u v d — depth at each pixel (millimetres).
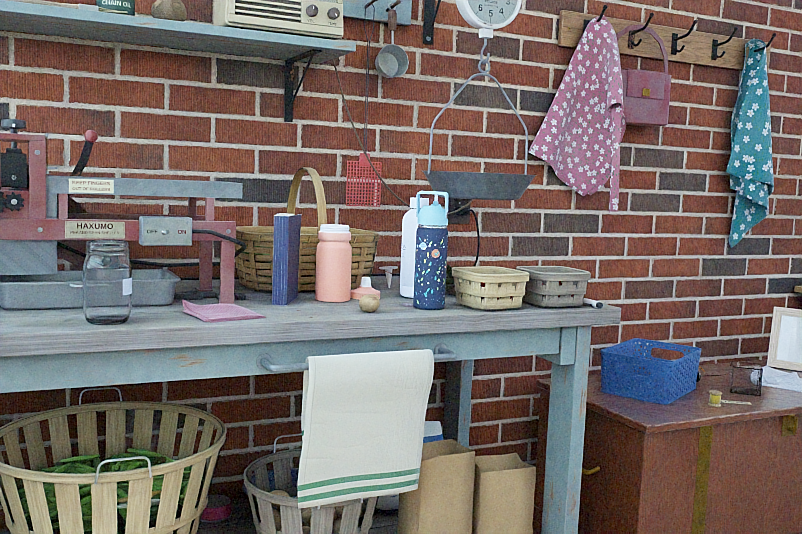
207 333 1340
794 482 2169
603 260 2449
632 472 1951
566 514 1753
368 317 1478
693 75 2518
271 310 1511
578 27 2286
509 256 2302
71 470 1629
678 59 2460
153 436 1916
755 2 2601
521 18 2222
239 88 1911
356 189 2014
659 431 1902
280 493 1680
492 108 2220
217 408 1976
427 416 2242
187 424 1755
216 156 1903
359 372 1411
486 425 2333
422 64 2108
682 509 1994
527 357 2368
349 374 1402
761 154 2536
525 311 1622
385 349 1521
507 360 2338
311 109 1991
